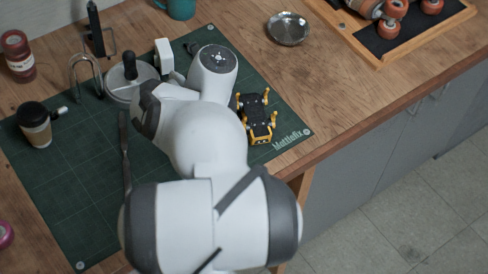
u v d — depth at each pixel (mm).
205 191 709
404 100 1493
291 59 1542
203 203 698
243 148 772
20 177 1292
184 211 693
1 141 1339
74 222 1242
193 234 688
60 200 1268
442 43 1612
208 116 766
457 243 2299
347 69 1536
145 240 686
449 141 2425
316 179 1731
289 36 1570
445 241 2300
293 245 715
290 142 1393
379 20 1575
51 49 1504
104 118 1394
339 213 2140
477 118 2440
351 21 1609
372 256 2244
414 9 1648
